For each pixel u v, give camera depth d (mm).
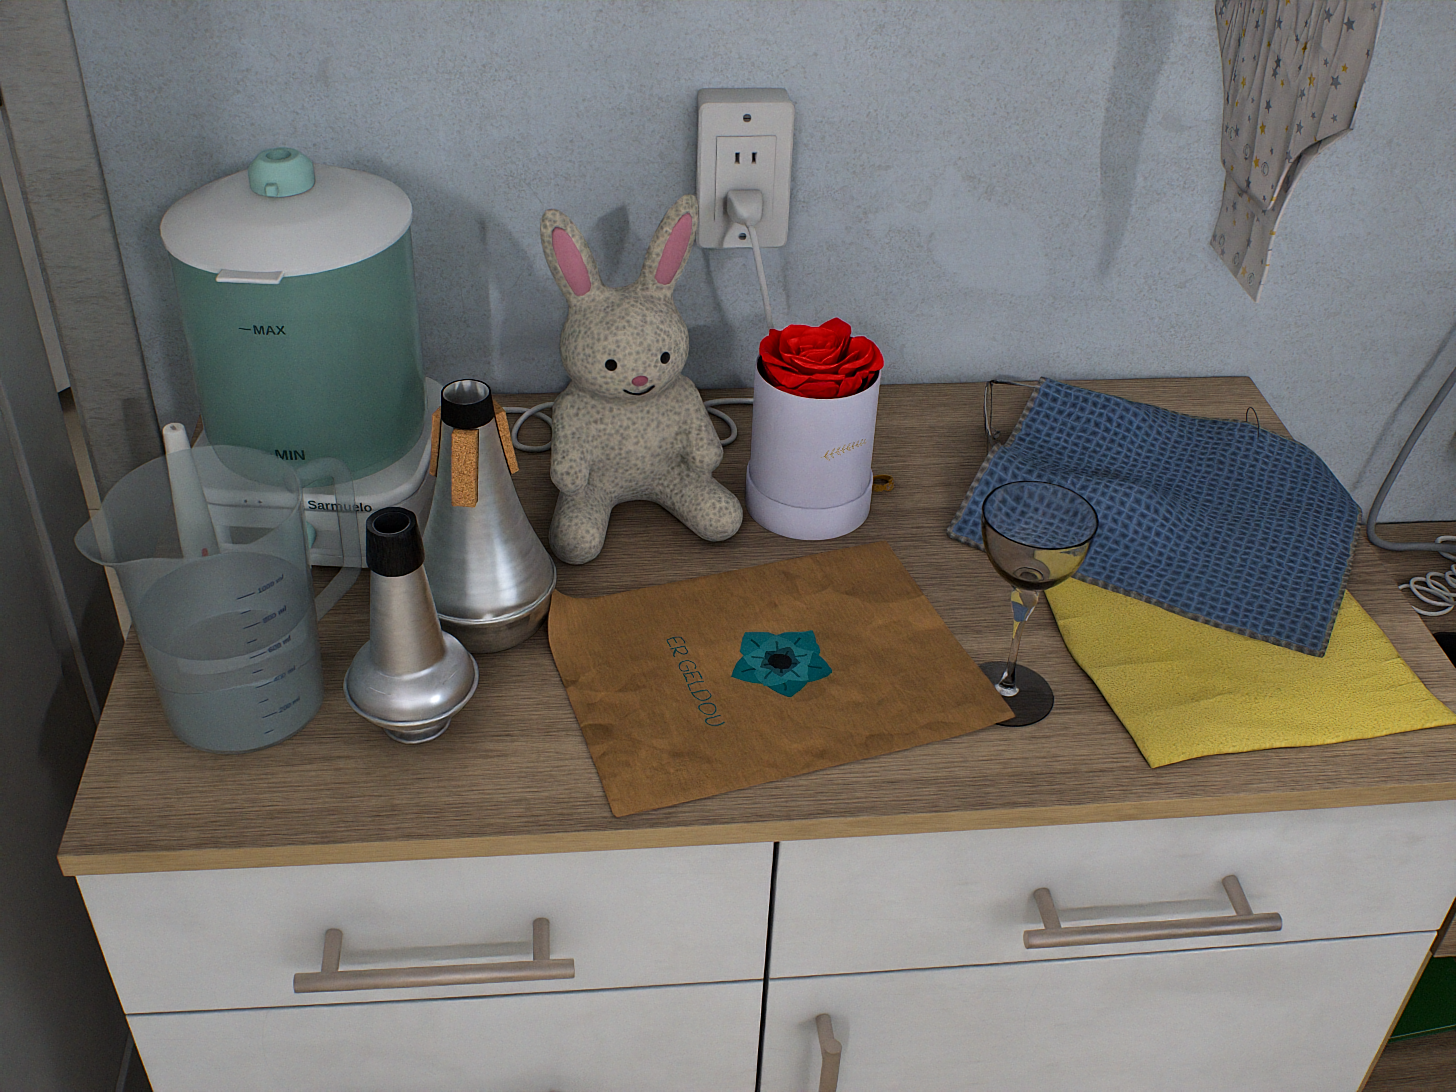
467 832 882
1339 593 1070
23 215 2330
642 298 1047
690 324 1257
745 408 1261
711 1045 1044
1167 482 1187
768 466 1098
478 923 941
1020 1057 1091
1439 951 1257
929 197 1209
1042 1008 1056
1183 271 1272
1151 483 1179
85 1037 1236
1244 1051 1118
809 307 1259
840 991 1020
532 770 924
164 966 938
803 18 1111
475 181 1163
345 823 885
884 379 1308
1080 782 930
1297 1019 1099
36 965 1133
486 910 934
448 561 969
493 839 882
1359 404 1374
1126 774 936
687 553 1101
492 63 1108
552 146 1152
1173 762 942
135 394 1231
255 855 871
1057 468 1178
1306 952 1049
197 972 945
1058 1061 1099
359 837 876
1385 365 1351
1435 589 1363
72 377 1229
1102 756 948
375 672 905
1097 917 1000
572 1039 1024
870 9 1112
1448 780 939
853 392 1066
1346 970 1068
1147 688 992
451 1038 1010
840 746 946
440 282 1211
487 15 1087
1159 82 1168
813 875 944
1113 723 972
